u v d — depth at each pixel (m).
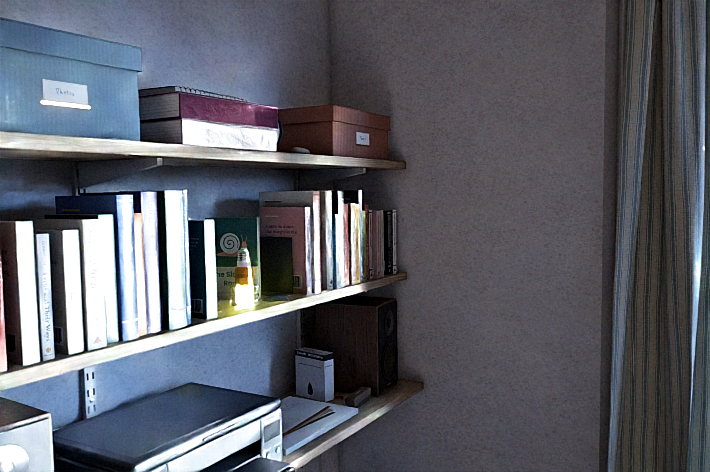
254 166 1.525
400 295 1.903
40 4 1.155
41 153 0.960
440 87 1.793
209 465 1.144
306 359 1.744
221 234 1.427
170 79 1.420
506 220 1.727
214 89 1.538
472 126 1.756
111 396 1.308
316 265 1.497
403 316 1.903
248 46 1.639
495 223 1.743
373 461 1.992
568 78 1.621
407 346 1.904
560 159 1.646
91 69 0.977
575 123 1.621
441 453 1.874
